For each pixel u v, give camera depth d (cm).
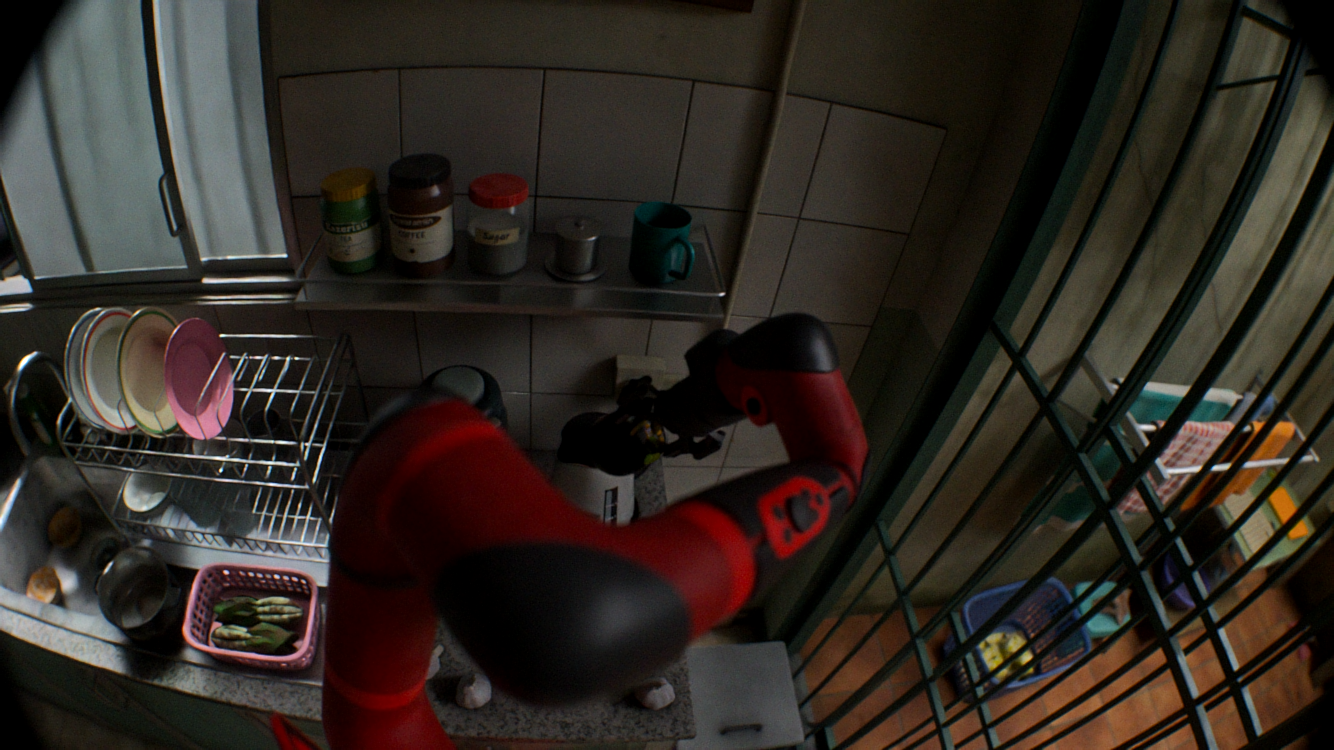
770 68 80.6
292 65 69.8
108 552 107.4
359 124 77.8
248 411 112.7
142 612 82.3
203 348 83.4
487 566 31.4
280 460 104.0
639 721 92.2
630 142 86.2
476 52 74.4
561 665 29.7
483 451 36.4
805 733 171.9
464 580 31.5
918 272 108.1
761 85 82.4
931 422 115.9
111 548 107.6
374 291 79.1
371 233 79.1
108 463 102.3
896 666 138.0
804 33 77.1
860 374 124.5
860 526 141.3
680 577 36.5
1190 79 78.9
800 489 50.9
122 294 90.7
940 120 87.3
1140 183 95.7
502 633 30.0
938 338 106.3
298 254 91.6
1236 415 134.5
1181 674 52.2
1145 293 115.9
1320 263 112.1
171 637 81.9
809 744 169.4
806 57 79.7
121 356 69.3
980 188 92.3
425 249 79.5
